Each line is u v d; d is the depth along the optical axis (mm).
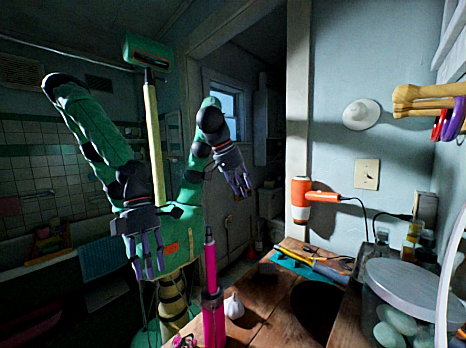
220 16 993
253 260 1930
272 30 1538
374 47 569
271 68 2230
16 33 1447
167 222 756
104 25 1404
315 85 708
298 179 714
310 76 717
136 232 373
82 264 1301
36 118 1566
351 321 251
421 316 175
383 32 549
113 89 1979
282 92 2440
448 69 364
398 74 538
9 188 1484
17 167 1507
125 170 407
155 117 831
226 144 469
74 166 1776
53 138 1653
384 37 549
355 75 613
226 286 1587
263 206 2118
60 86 450
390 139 570
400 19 520
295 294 481
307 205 717
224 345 387
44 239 1332
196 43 1176
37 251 1248
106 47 1701
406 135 543
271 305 491
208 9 1082
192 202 894
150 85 804
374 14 559
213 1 1044
